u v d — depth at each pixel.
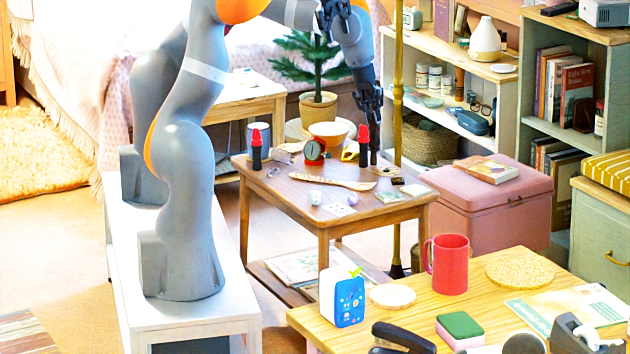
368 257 5.014
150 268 3.786
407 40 5.557
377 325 2.550
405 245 5.113
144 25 5.441
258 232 5.254
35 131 6.350
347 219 3.926
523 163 5.040
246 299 3.776
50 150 6.100
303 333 2.695
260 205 5.518
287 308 4.625
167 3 5.573
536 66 4.922
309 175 4.191
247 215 4.440
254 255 5.048
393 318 2.714
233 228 5.295
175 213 3.726
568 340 2.523
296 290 4.311
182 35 4.339
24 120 6.497
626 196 4.286
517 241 4.661
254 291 4.755
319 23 4.031
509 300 2.770
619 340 2.458
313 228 3.997
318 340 2.639
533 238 4.699
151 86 4.343
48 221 5.393
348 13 4.092
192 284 3.769
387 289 2.812
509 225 4.621
